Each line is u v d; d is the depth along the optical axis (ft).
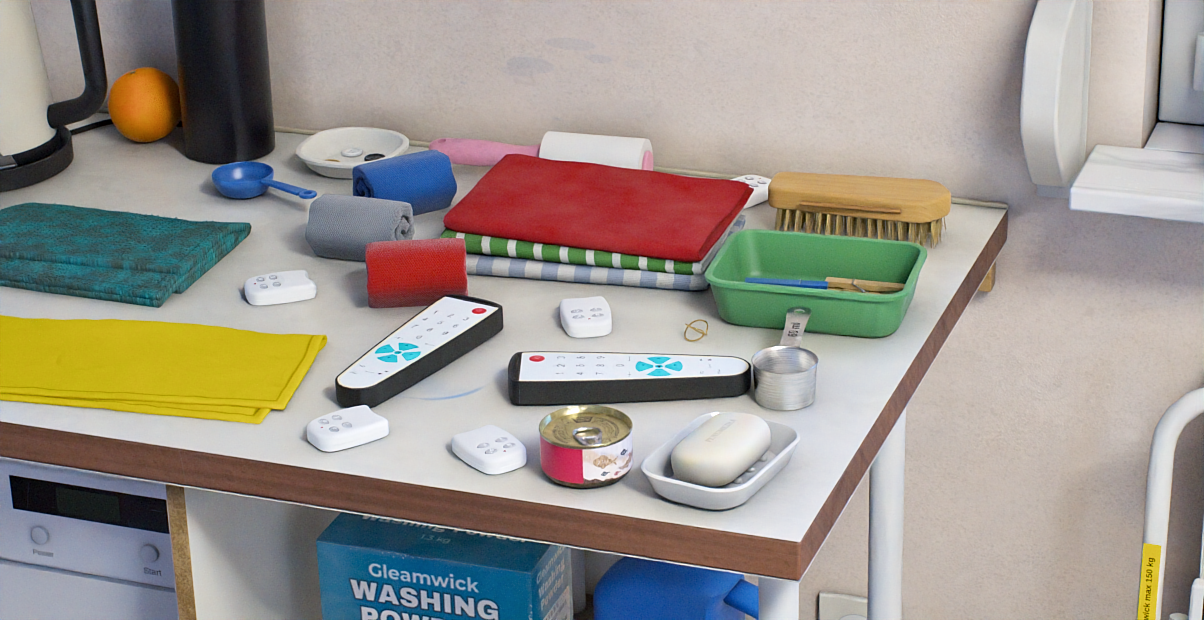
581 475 6.547
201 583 7.127
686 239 7.680
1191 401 7.795
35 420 7.016
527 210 7.878
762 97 8.406
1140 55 7.930
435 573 7.294
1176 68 8.145
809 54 8.296
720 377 7.008
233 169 8.574
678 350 7.328
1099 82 8.005
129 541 7.313
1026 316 8.375
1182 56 8.124
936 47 8.143
